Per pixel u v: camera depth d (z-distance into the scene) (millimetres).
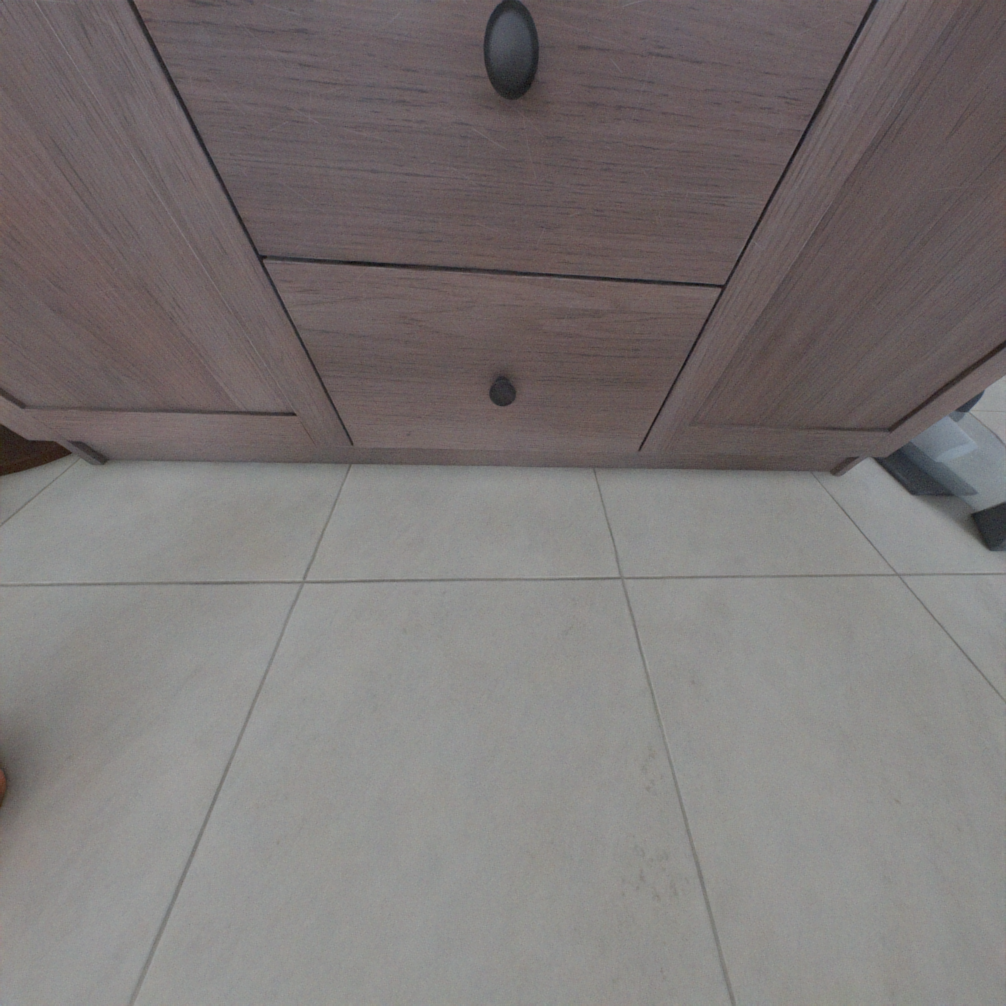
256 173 235
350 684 339
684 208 260
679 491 547
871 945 251
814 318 345
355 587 405
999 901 271
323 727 315
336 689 335
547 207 257
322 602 391
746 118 222
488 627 385
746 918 256
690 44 197
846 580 458
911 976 243
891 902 266
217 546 428
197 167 231
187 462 517
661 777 307
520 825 281
